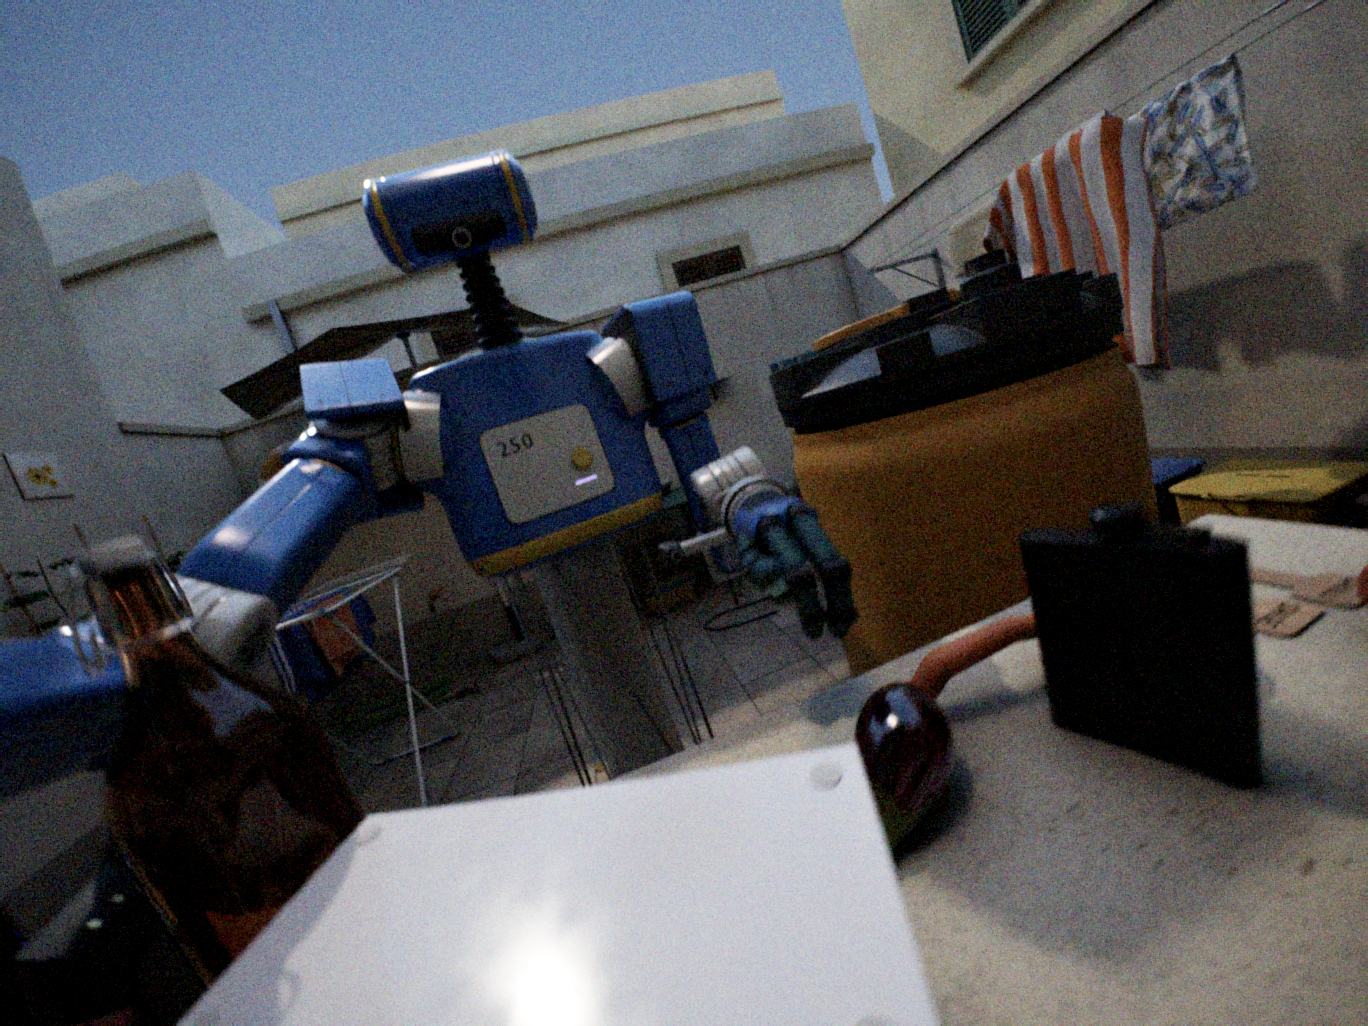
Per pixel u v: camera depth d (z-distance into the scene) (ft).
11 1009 0.835
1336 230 4.031
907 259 8.708
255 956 0.554
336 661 5.819
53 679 0.676
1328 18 3.584
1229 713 0.693
